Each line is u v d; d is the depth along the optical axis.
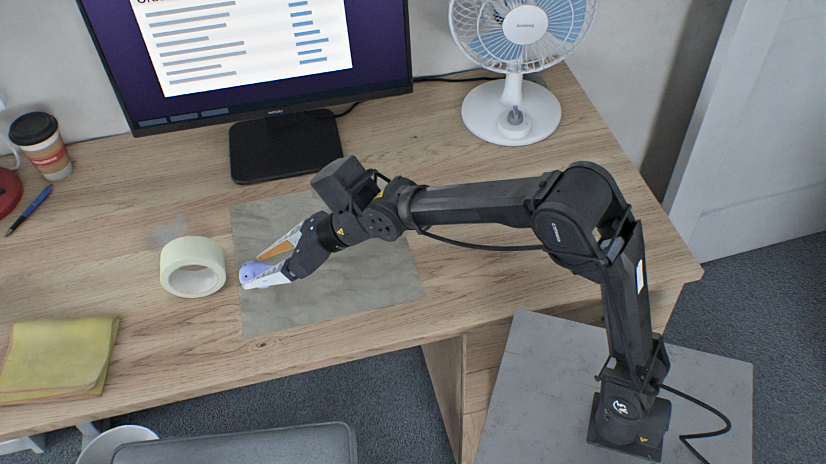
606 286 0.706
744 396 0.993
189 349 1.124
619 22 1.594
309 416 1.832
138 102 1.249
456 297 1.170
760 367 1.873
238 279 1.212
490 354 1.262
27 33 1.283
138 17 1.142
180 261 1.113
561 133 1.427
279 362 1.102
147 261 1.248
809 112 1.721
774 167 1.855
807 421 1.769
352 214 0.957
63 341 1.133
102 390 1.079
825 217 2.102
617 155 1.379
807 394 1.817
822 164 1.909
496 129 1.412
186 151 1.437
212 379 1.087
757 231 2.051
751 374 1.015
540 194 0.721
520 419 0.983
